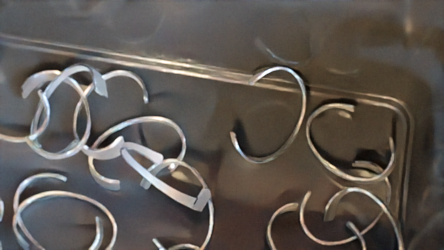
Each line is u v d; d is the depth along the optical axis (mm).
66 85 797
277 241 768
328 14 680
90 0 716
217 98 800
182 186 777
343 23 689
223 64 788
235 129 793
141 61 799
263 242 767
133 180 777
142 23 739
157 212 771
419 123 768
